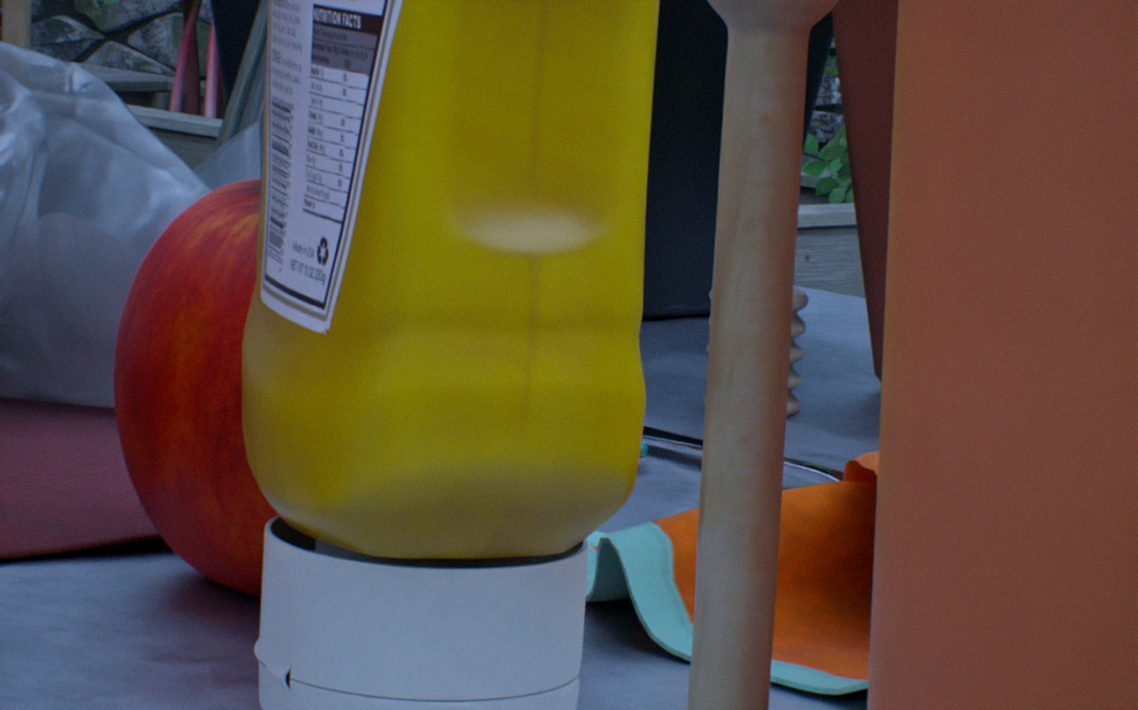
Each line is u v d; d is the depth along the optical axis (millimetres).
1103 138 218
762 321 261
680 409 676
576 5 386
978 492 230
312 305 402
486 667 406
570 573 414
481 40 382
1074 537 223
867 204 702
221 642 456
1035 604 226
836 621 483
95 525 524
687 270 806
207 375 463
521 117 386
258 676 439
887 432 246
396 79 383
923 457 237
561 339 388
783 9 255
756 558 264
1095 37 218
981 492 230
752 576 264
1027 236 224
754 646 265
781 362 262
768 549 265
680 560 470
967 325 230
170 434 469
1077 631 223
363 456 389
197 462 466
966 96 229
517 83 385
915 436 238
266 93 431
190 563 485
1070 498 223
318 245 401
